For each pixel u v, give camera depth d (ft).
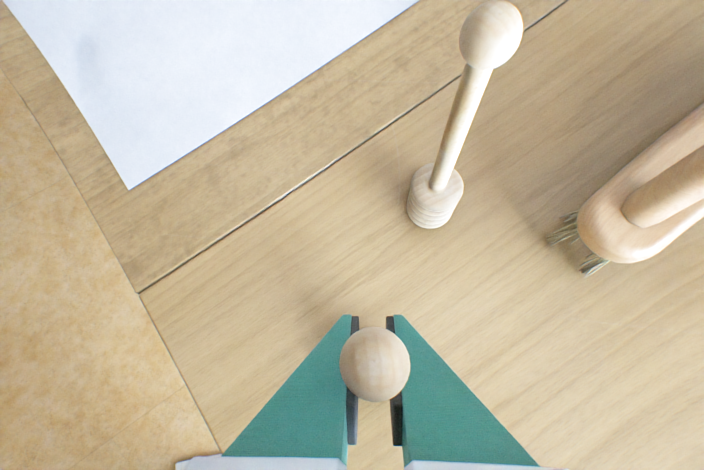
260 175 0.659
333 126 0.672
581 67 0.664
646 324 0.559
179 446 2.887
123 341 3.108
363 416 0.554
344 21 0.720
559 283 0.580
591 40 0.675
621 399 0.538
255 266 0.620
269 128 0.680
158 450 2.891
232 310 0.605
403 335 0.340
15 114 3.694
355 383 0.226
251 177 0.659
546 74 0.666
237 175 0.662
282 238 0.628
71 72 0.732
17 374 3.106
